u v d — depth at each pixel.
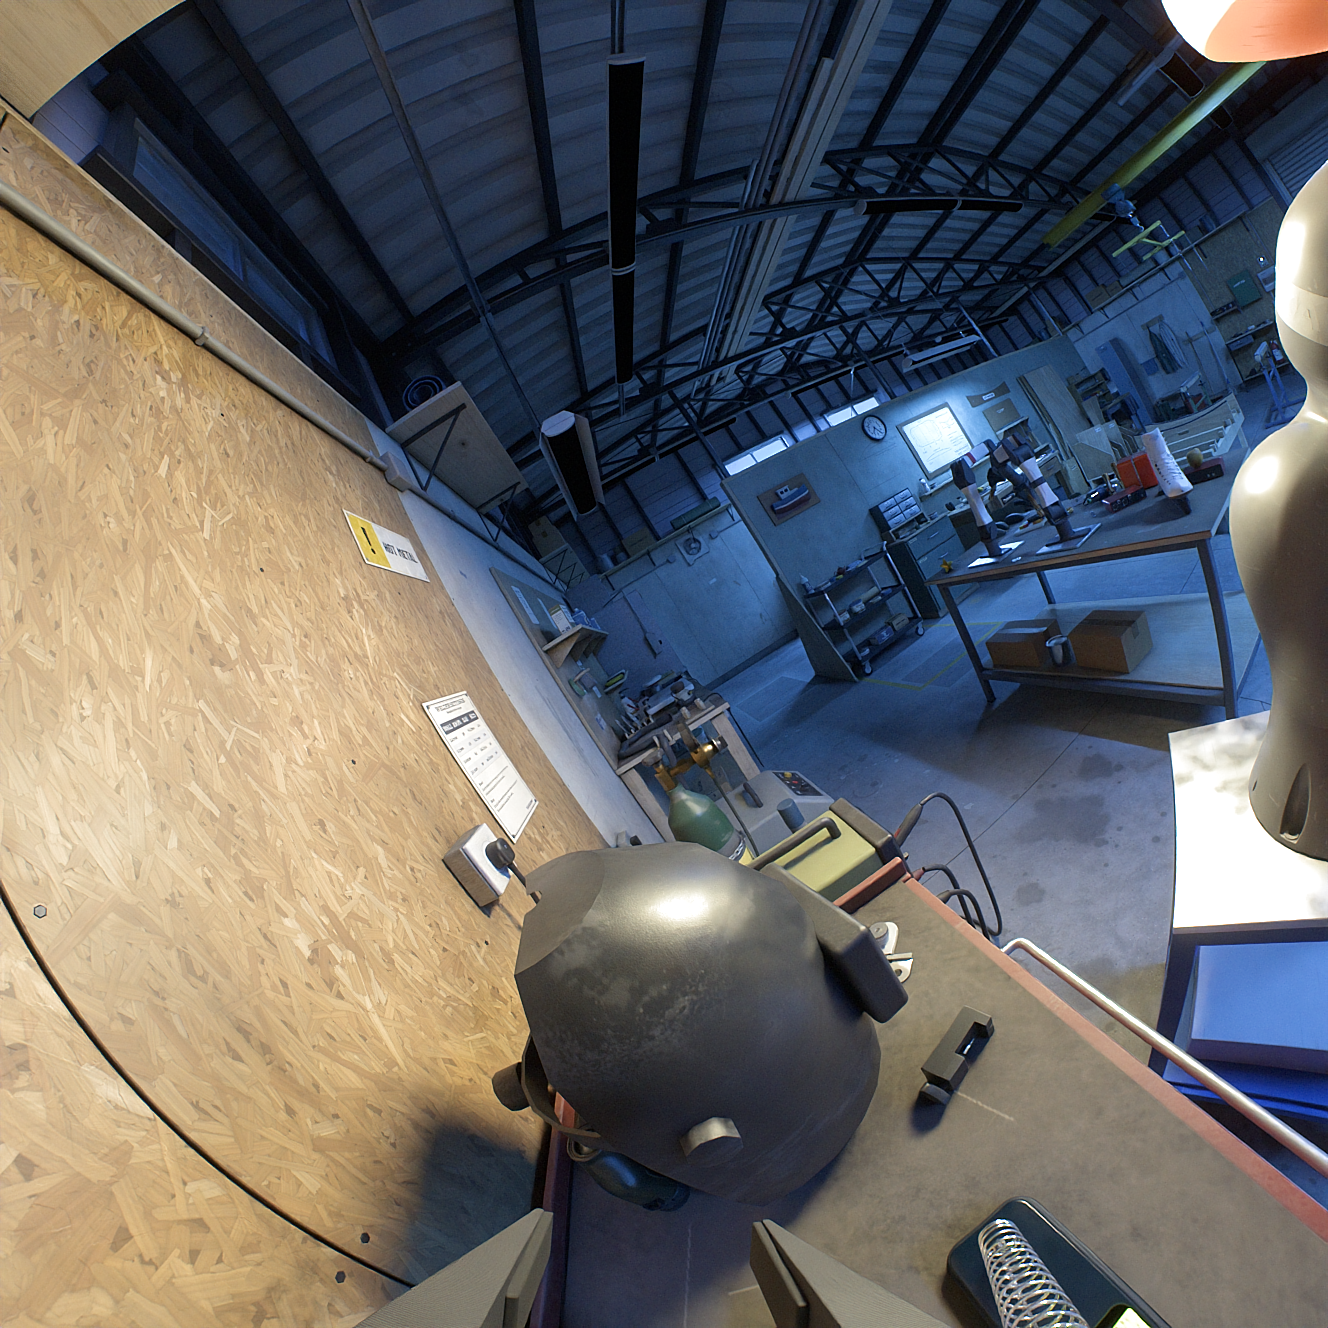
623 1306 0.093
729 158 1.917
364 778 0.453
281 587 0.454
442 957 0.386
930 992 0.277
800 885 0.274
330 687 0.476
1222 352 2.782
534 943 0.175
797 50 0.799
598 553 6.907
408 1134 0.183
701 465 7.044
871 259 4.116
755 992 0.167
